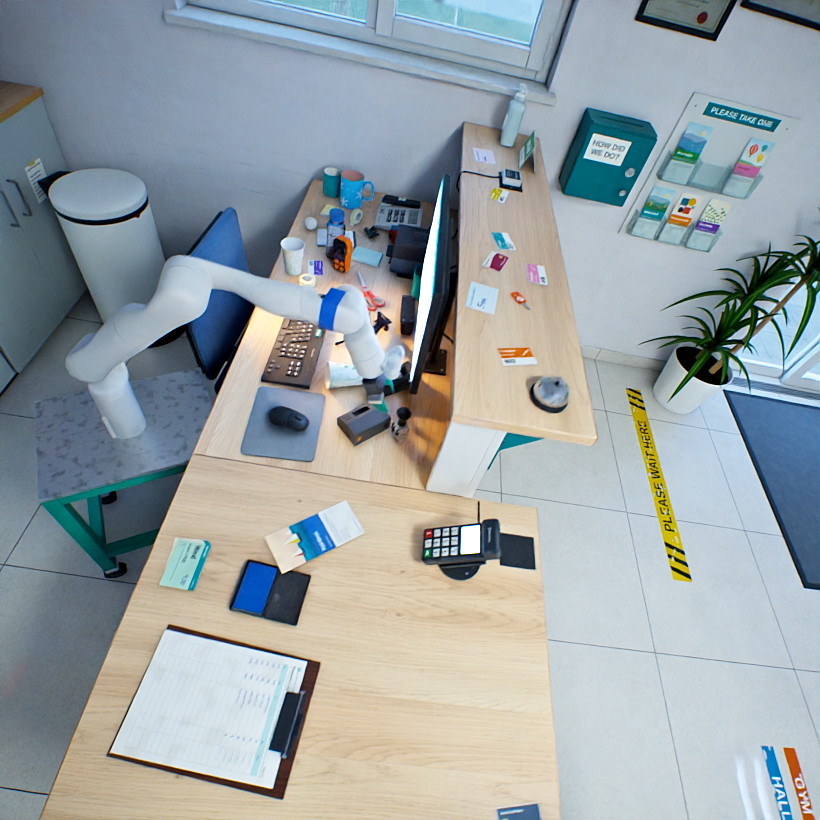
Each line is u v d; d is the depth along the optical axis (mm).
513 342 1147
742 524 2294
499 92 1784
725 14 1576
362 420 1306
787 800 1613
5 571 1644
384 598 1083
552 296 1286
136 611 981
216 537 1102
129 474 1303
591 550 2077
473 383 1044
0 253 1858
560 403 1015
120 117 1999
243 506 1158
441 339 1473
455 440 1086
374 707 950
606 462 2385
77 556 1714
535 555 1208
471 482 1219
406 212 2003
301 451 1272
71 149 2119
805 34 1605
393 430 1323
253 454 1243
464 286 1247
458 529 1111
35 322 2111
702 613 1983
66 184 1878
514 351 1124
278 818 824
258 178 2163
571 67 1745
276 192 2208
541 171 1744
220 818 811
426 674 1002
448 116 1906
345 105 1904
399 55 1781
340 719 928
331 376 1363
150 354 2318
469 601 1111
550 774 930
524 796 901
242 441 1260
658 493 2322
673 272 2364
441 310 1186
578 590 1956
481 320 1176
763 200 2056
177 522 1107
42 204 2032
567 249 2317
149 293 2179
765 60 1675
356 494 1228
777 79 1715
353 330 988
